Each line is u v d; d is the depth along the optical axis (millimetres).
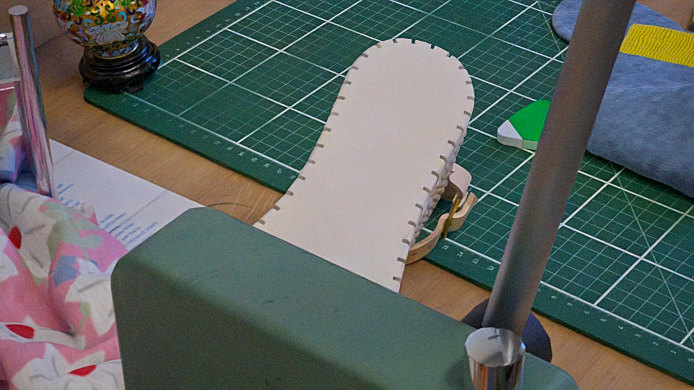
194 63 979
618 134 866
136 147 906
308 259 495
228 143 902
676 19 1023
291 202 694
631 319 765
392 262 682
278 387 480
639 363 743
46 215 798
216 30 1014
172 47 996
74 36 920
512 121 904
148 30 1022
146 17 924
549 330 765
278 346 469
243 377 490
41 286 791
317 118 923
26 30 759
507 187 861
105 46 924
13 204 817
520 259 452
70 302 743
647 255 808
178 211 851
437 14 1027
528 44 992
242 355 484
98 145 908
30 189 849
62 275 756
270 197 862
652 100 875
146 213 850
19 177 843
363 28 1013
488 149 893
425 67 752
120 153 901
